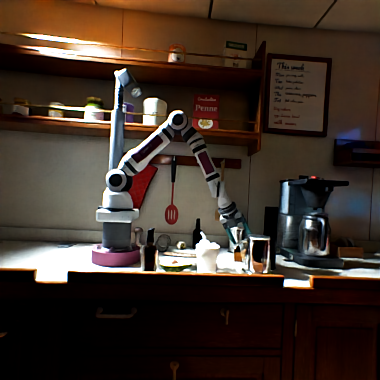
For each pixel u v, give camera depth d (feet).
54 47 3.534
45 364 2.054
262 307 2.178
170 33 3.649
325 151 3.843
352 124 3.870
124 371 2.098
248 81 3.406
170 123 2.558
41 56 3.069
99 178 3.599
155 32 3.633
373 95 3.888
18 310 2.033
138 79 3.510
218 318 2.151
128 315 1.977
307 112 3.786
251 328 2.173
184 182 3.689
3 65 3.365
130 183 2.667
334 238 3.870
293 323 2.201
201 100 3.387
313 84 3.788
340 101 3.851
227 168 3.734
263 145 3.770
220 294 2.010
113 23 3.589
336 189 3.863
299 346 2.207
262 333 2.181
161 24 3.638
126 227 2.584
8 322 2.047
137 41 3.616
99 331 2.078
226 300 2.014
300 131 3.757
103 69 3.281
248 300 2.027
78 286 1.927
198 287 1.996
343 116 3.858
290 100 3.765
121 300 2.099
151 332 2.110
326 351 2.236
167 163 3.622
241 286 2.032
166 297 1.978
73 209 3.577
